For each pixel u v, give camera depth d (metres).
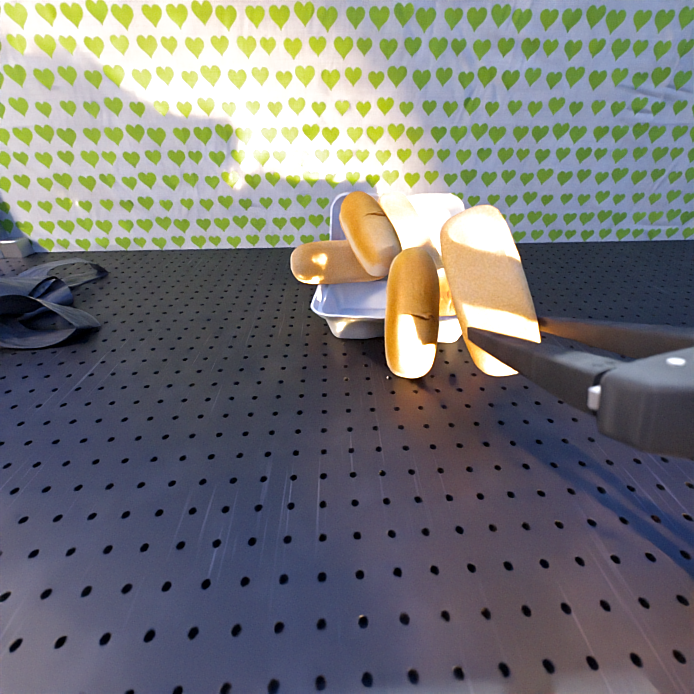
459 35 0.584
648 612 0.203
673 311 0.518
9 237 0.729
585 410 0.163
